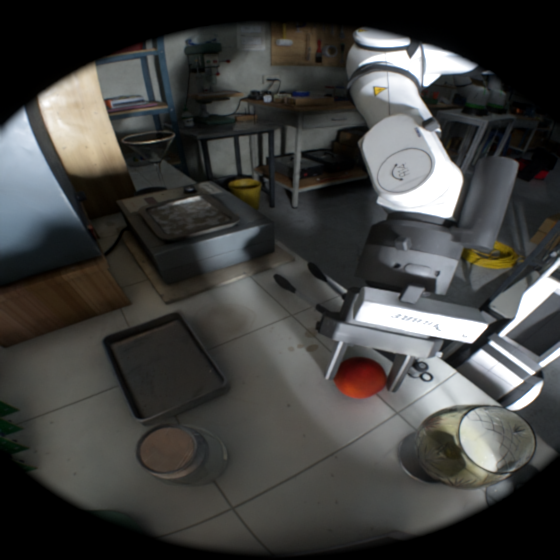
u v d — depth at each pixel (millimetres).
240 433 295
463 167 1956
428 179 220
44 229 291
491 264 1685
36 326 371
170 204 496
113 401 317
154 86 1635
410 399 325
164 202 492
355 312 217
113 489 243
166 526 219
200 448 210
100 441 281
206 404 319
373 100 289
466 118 1720
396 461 272
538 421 976
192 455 193
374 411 314
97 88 447
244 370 354
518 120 2961
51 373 341
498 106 2003
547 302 487
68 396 319
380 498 244
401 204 251
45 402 310
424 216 250
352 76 307
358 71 300
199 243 419
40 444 271
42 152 237
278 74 1946
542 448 268
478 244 229
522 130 3705
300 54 1858
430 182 220
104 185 599
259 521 229
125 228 548
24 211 266
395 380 298
